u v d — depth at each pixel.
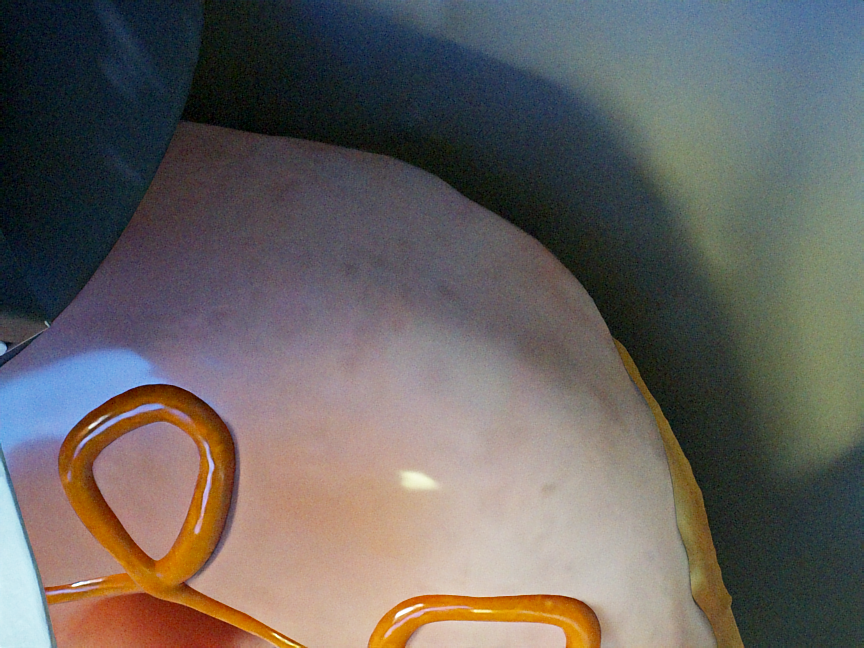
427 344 0.112
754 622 0.169
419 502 0.113
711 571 0.129
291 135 0.139
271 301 0.111
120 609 0.145
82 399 0.111
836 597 0.165
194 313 0.110
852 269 0.140
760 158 0.134
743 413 0.151
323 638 0.121
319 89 0.136
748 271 0.141
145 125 0.098
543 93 0.133
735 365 0.148
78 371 0.111
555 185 0.139
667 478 0.120
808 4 0.125
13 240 0.096
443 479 0.112
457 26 0.130
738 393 0.150
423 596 0.118
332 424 0.111
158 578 0.118
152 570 0.118
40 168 0.095
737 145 0.134
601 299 0.145
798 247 0.139
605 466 0.115
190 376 0.110
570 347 0.117
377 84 0.135
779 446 0.153
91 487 0.114
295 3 0.131
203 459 0.112
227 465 0.112
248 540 0.116
